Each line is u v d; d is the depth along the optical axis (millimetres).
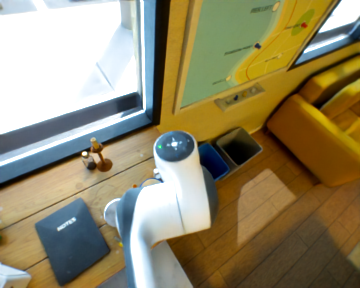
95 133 798
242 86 1057
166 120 939
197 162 327
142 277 246
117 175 743
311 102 1734
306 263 1530
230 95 1082
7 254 569
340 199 1880
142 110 898
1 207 631
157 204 308
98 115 903
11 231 601
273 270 1470
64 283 544
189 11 534
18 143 775
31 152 717
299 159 1879
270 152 2060
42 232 601
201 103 949
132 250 274
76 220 632
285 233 1631
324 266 1537
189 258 1433
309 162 1793
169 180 372
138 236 288
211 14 581
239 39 748
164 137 342
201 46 663
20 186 673
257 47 834
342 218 1777
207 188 323
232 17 638
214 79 871
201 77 804
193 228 313
